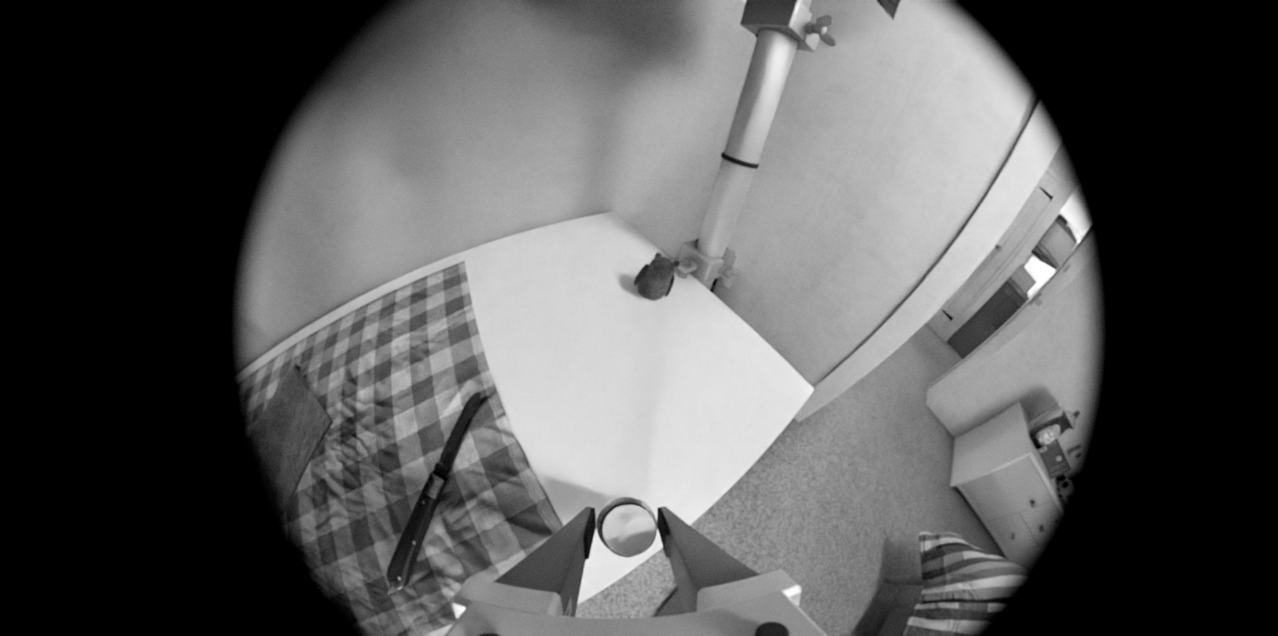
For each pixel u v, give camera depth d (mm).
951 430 914
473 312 264
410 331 223
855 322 585
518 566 50
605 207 532
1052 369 370
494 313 271
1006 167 160
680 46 319
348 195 165
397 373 187
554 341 264
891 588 422
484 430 184
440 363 211
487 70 197
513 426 195
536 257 355
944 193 294
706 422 236
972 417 792
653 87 371
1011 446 461
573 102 317
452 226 332
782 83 183
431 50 124
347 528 75
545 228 414
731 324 332
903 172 346
